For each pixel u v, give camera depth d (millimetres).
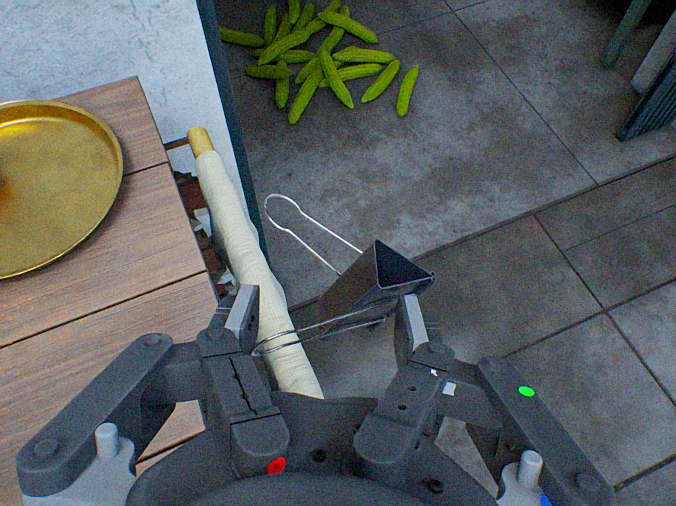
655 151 1437
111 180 464
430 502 120
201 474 122
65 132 490
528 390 159
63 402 373
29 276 420
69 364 386
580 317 1205
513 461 148
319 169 1407
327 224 1323
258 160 1421
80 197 455
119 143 485
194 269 423
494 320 1201
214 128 676
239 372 148
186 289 415
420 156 1428
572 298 1228
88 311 406
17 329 399
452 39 1652
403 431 128
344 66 1594
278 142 1451
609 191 1374
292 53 1571
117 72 559
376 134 1466
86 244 434
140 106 508
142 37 540
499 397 155
